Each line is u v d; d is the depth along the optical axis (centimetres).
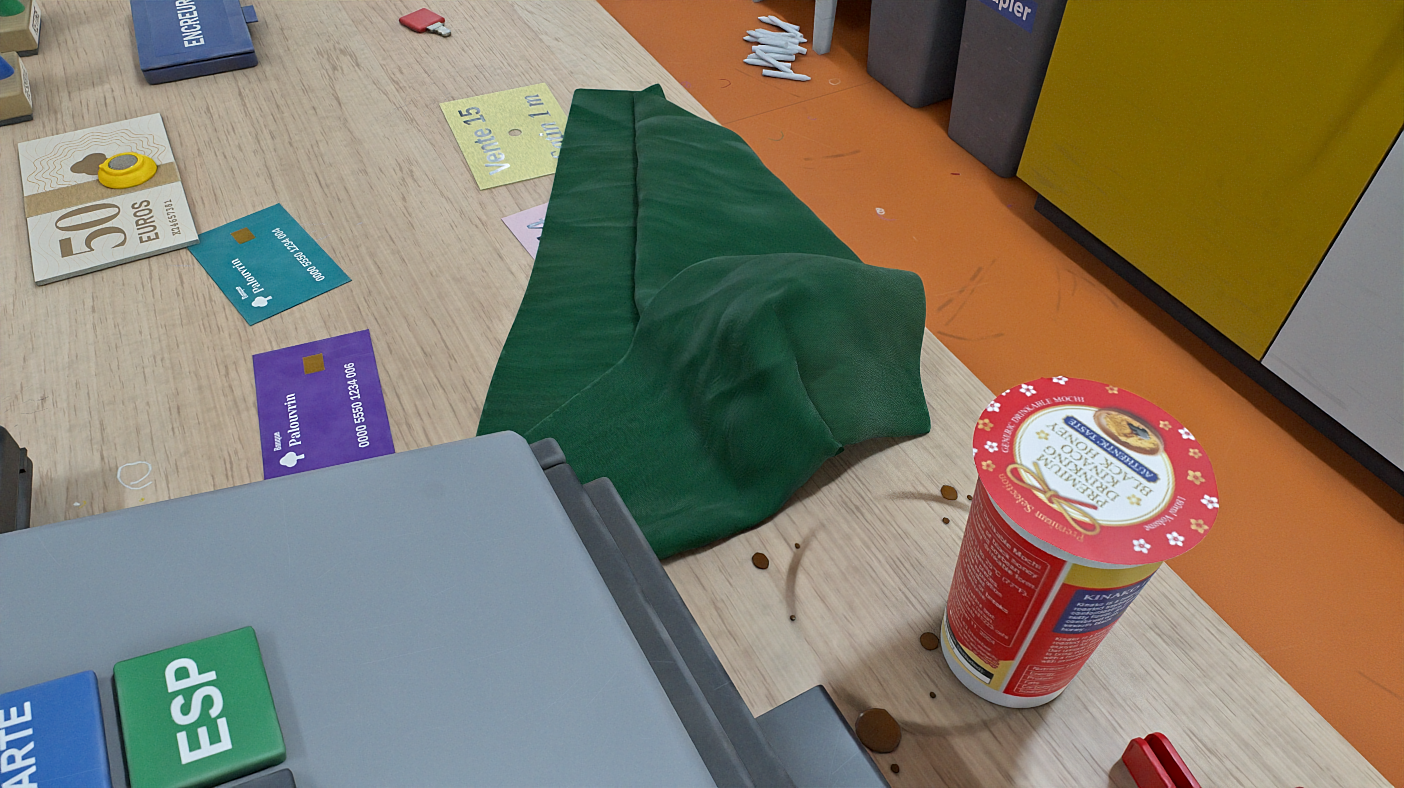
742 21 261.7
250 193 56.1
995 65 202.7
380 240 53.4
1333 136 140.5
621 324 49.1
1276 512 154.2
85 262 51.1
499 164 58.4
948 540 40.7
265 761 19.9
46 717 19.5
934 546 40.5
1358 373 149.4
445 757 21.1
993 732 35.1
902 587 39.1
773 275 42.9
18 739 19.1
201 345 47.7
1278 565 147.5
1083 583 28.7
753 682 36.2
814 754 27.2
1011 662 33.2
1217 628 38.2
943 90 233.4
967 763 34.3
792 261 43.5
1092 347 178.8
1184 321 182.5
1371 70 133.0
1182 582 39.6
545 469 31.1
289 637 22.4
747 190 56.5
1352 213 141.9
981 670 34.6
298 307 49.7
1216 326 169.2
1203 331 179.4
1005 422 30.4
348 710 21.4
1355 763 34.7
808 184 211.8
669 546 39.1
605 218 54.8
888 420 43.1
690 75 242.1
